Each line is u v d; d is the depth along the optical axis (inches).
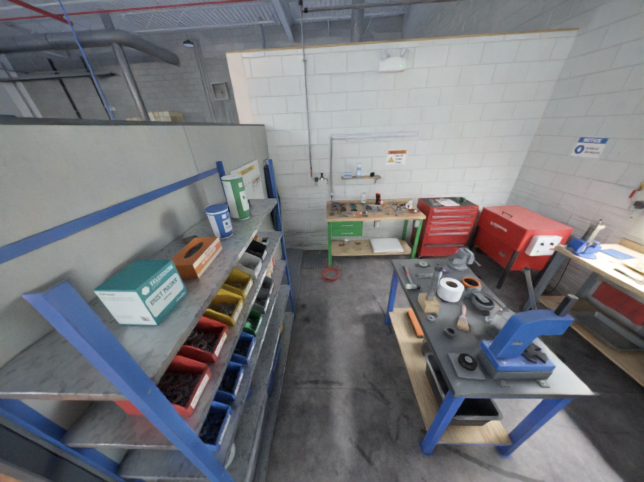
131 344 23.28
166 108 362.05
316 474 54.45
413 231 140.64
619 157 80.12
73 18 260.51
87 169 29.98
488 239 117.30
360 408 66.70
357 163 119.21
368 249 135.17
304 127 114.34
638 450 55.77
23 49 251.59
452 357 45.19
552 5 102.54
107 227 32.50
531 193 115.26
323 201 134.94
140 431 26.35
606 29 83.01
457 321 53.76
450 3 185.82
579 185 93.10
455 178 125.19
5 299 22.18
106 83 346.93
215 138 64.27
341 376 75.46
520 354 41.33
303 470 55.19
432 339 49.63
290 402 69.00
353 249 135.97
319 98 107.56
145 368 20.82
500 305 57.39
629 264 68.71
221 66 331.04
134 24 284.66
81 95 356.53
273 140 118.04
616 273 66.01
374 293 111.68
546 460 54.89
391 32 305.25
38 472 24.34
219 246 40.28
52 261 25.99
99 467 29.58
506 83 102.24
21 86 353.16
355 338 88.64
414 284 66.70
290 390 72.15
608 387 68.85
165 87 347.09
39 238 24.61
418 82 103.01
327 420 64.35
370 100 107.26
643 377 63.47
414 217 112.84
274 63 101.14
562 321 35.27
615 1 80.25
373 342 86.66
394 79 102.86
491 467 54.21
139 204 37.66
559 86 100.20
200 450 26.75
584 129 90.81
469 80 101.99
